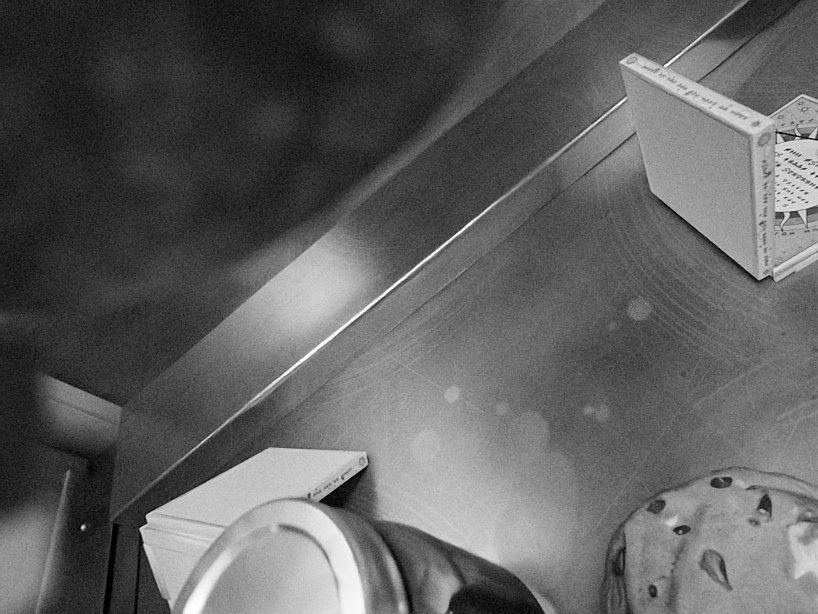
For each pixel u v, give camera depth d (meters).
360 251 0.379
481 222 0.332
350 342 0.348
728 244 0.242
